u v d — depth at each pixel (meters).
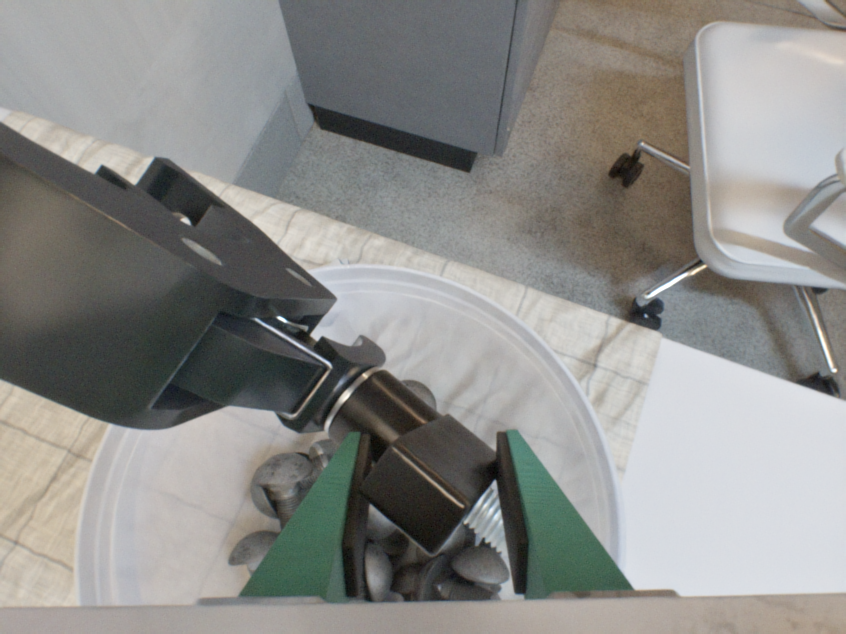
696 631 0.057
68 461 0.403
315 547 0.096
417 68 1.228
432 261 0.454
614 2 1.700
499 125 1.299
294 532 0.099
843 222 0.958
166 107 0.973
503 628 0.057
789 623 0.057
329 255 0.457
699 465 0.403
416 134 1.420
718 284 1.376
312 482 0.348
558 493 0.108
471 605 0.060
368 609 0.059
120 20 0.823
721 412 0.416
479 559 0.326
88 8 0.766
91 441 0.408
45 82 0.740
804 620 0.057
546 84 1.591
